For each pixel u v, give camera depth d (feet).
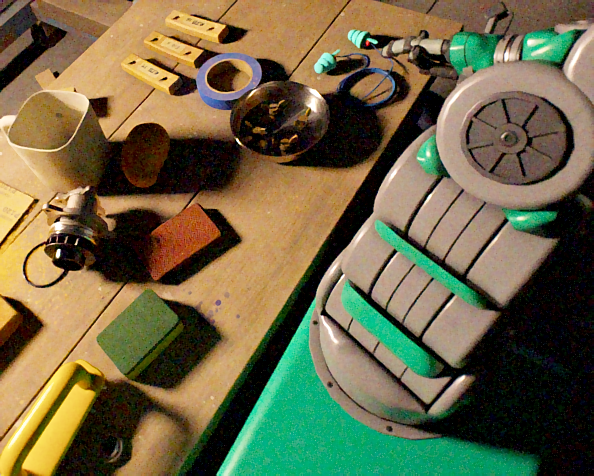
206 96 2.859
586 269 4.512
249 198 2.511
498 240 1.130
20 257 2.581
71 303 2.379
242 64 2.971
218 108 2.882
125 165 2.607
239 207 2.493
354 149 2.554
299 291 2.282
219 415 2.037
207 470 3.580
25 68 7.694
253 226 2.419
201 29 3.212
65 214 2.347
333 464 1.690
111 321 2.287
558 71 0.993
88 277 2.439
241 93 2.814
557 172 1.009
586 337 4.212
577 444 3.824
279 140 2.629
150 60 3.244
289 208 2.436
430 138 1.213
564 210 1.101
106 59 3.335
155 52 3.279
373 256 1.403
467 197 1.178
